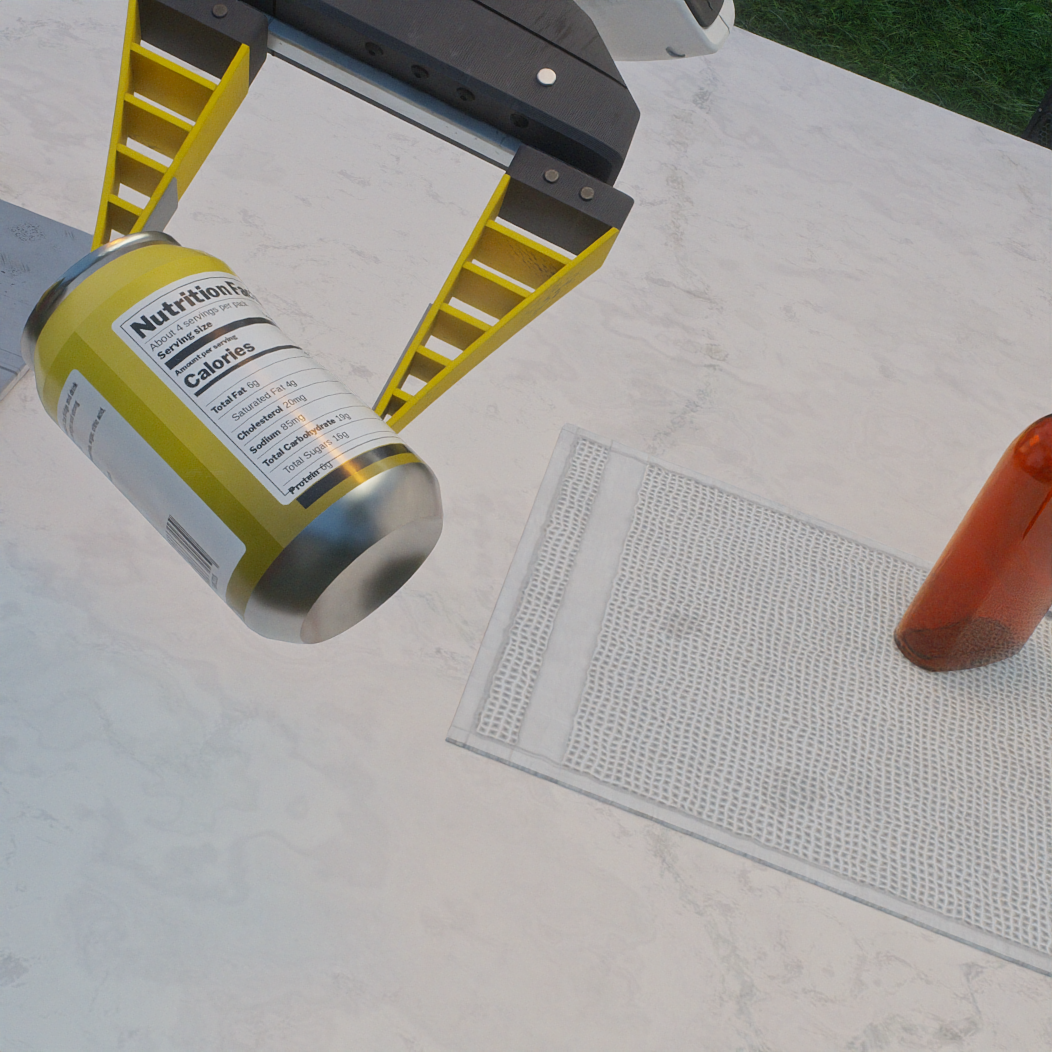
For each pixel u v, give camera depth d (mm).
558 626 1041
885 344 1440
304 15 567
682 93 1695
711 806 967
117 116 550
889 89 1870
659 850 934
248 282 1218
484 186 1430
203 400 494
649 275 1404
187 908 814
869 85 1861
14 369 1052
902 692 1096
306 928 827
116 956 784
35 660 899
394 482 494
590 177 567
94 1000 765
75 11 1433
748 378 1332
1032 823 1041
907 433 1344
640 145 1579
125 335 501
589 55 570
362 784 904
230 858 843
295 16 570
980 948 953
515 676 996
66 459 1021
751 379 1332
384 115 1468
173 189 553
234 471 489
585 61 569
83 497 1002
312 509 484
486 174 1447
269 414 493
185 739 890
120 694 899
